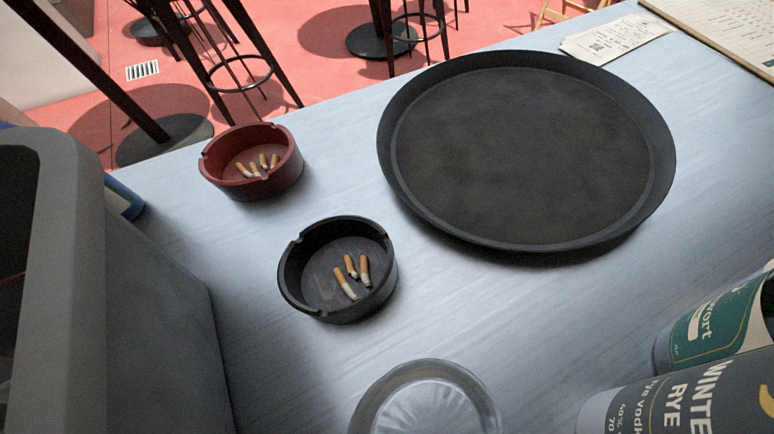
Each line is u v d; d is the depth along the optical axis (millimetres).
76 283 138
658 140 379
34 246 146
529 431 236
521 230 323
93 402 121
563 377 255
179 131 1784
